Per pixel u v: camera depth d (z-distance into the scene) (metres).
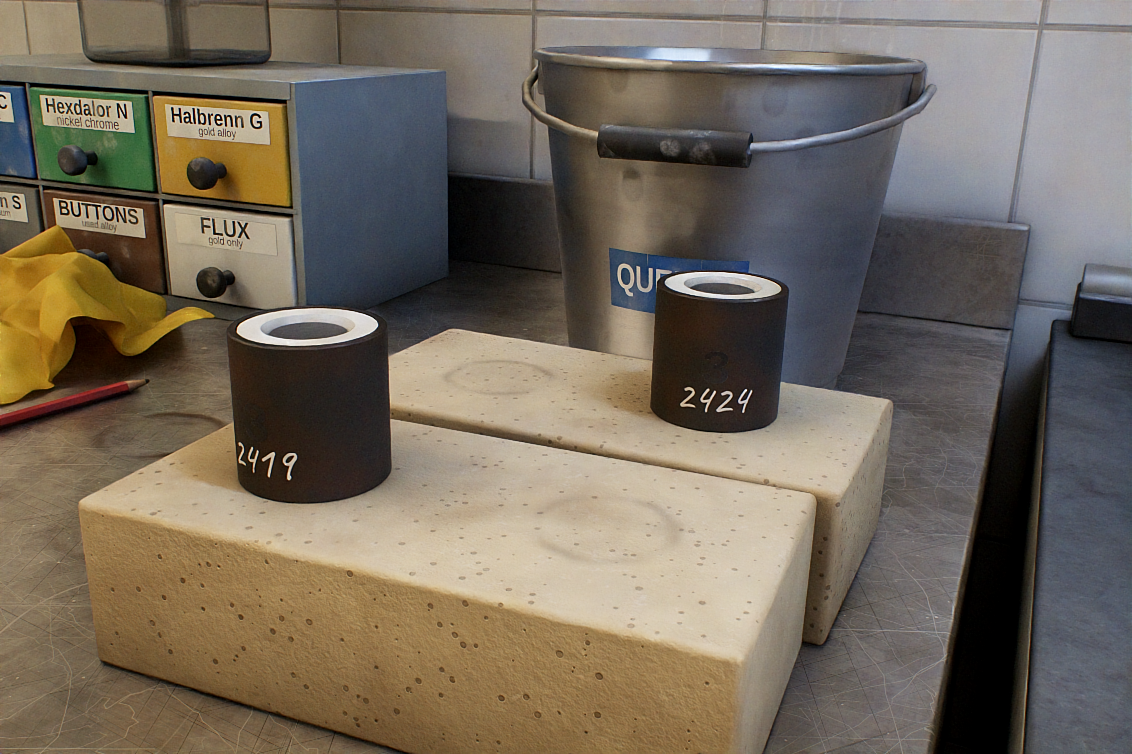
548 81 0.635
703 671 0.291
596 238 0.630
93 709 0.360
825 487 0.389
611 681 0.303
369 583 0.326
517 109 0.953
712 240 0.594
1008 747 0.418
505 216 0.975
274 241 0.760
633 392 0.481
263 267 0.771
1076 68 0.769
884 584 0.453
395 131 0.838
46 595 0.428
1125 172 0.776
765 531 0.354
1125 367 0.680
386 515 0.359
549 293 0.902
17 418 0.594
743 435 0.435
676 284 0.444
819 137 0.562
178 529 0.350
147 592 0.364
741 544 0.345
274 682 0.354
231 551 0.343
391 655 0.331
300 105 0.728
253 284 0.779
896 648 0.407
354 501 0.368
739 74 0.555
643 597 0.313
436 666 0.325
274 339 0.358
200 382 0.671
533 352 0.533
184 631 0.363
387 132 0.829
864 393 0.682
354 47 1.002
